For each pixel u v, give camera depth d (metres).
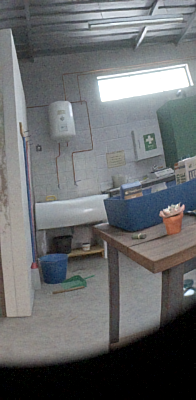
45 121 3.939
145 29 3.711
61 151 3.705
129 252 0.465
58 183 3.439
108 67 4.229
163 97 3.874
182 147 3.055
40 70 4.328
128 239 0.555
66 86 4.159
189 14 3.579
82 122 3.869
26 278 1.402
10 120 1.964
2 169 1.800
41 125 3.917
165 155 3.409
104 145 3.668
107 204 0.877
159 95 3.900
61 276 1.943
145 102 3.882
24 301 1.309
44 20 3.593
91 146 3.686
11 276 1.417
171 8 3.433
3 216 1.640
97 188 3.375
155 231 0.551
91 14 3.522
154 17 2.780
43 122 3.937
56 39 4.065
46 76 4.271
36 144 3.793
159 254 0.356
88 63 4.298
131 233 0.617
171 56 4.182
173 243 0.390
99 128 3.797
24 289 1.359
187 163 0.758
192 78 3.944
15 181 1.752
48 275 1.960
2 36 2.306
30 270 1.629
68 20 3.620
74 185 3.439
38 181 3.523
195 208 0.626
